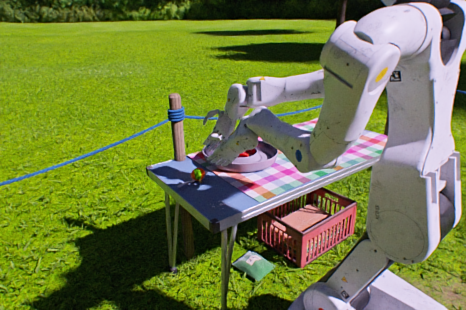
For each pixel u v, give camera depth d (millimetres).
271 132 943
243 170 1457
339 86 604
